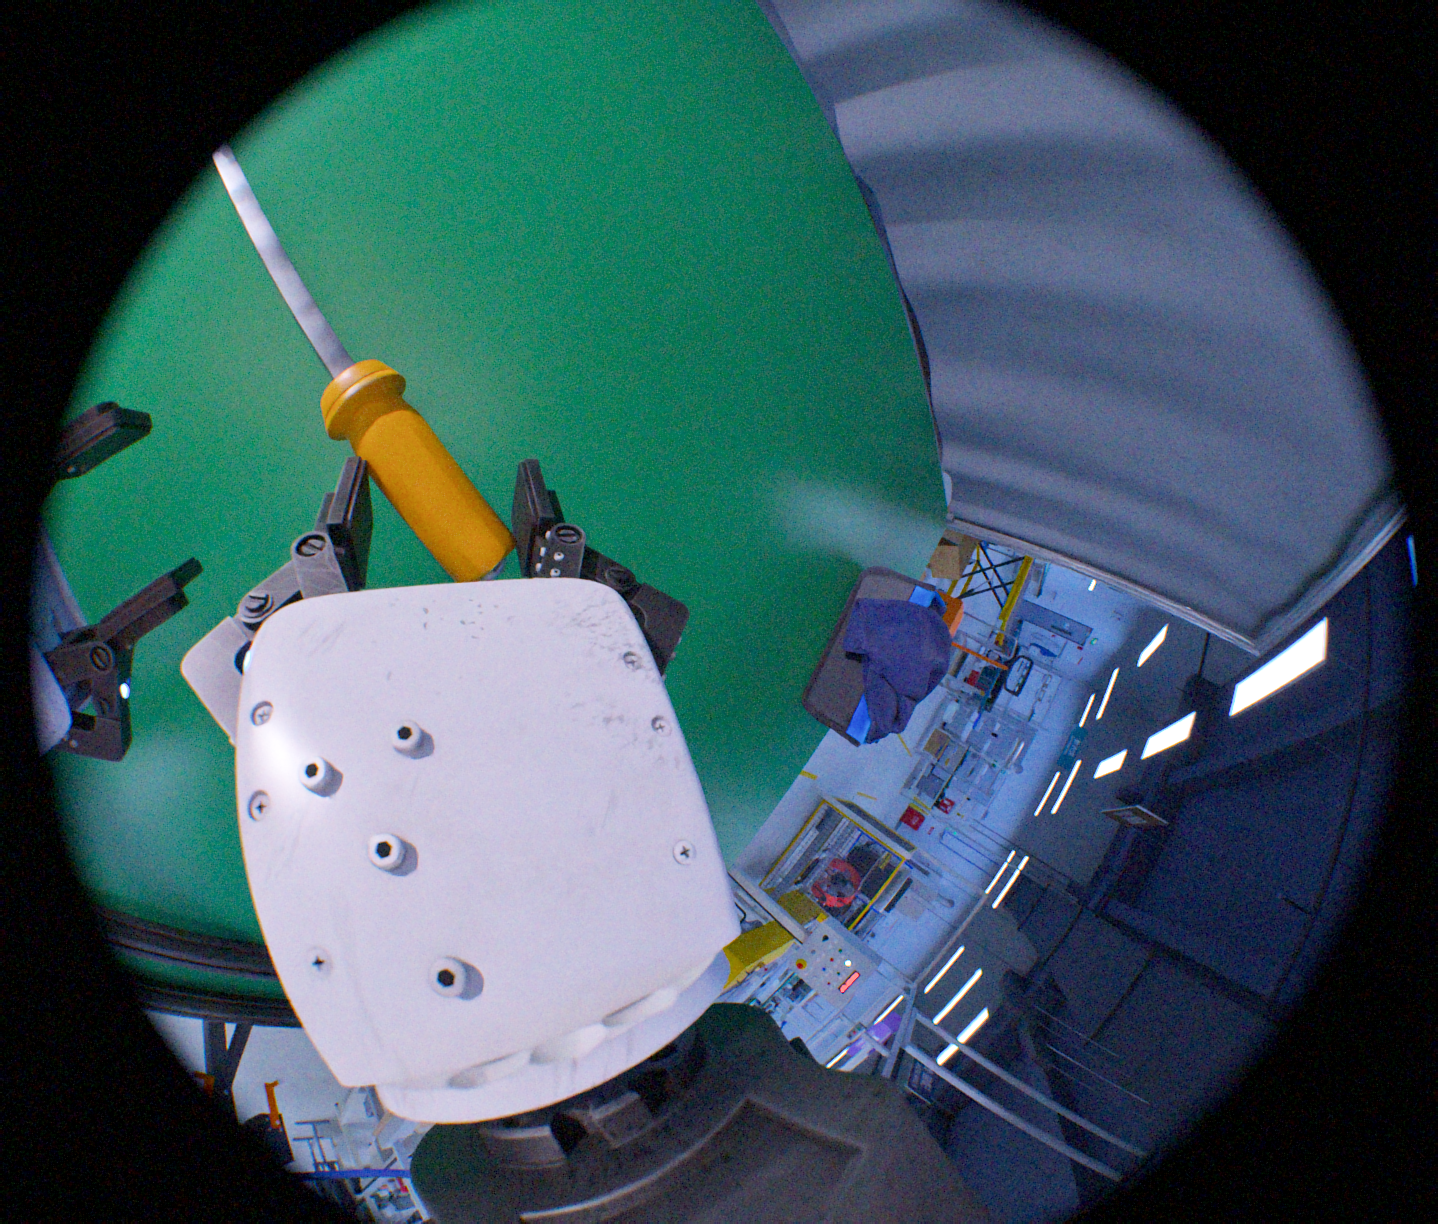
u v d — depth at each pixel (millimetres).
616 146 178
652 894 62
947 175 262
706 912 66
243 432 125
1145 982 1481
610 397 285
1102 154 127
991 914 7629
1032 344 406
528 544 129
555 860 58
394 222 128
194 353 81
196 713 141
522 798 62
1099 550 620
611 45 115
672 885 66
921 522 766
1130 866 4578
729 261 288
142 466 80
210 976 133
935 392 604
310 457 163
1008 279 336
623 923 56
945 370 562
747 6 121
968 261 351
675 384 316
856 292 400
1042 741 8862
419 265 154
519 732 70
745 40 151
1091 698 7905
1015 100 132
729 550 440
